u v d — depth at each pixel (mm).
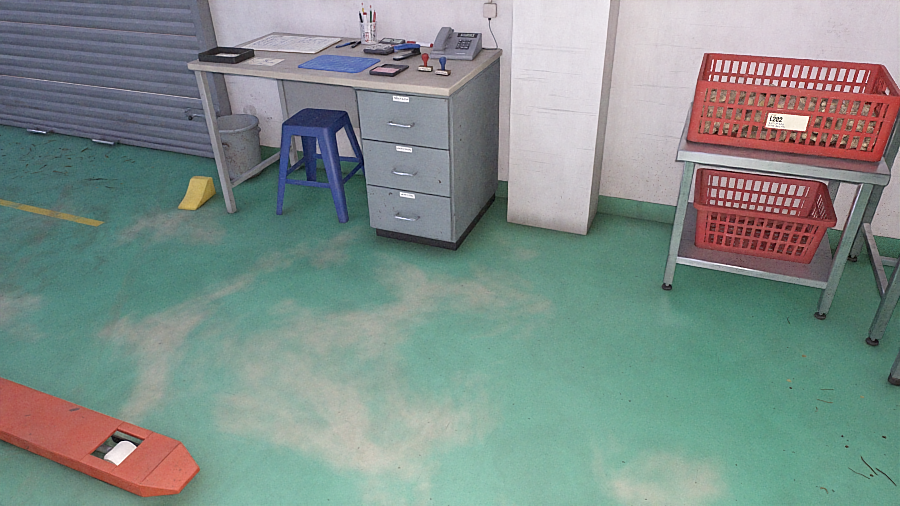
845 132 2030
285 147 2986
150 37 3537
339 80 2513
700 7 2480
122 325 2395
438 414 1964
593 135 2644
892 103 1940
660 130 2776
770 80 2388
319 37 3079
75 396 2072
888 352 2157
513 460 1804
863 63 2249
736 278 2561
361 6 3028
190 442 1892
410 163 2604
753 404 1966
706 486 1713
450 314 2402
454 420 1941
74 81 3949
